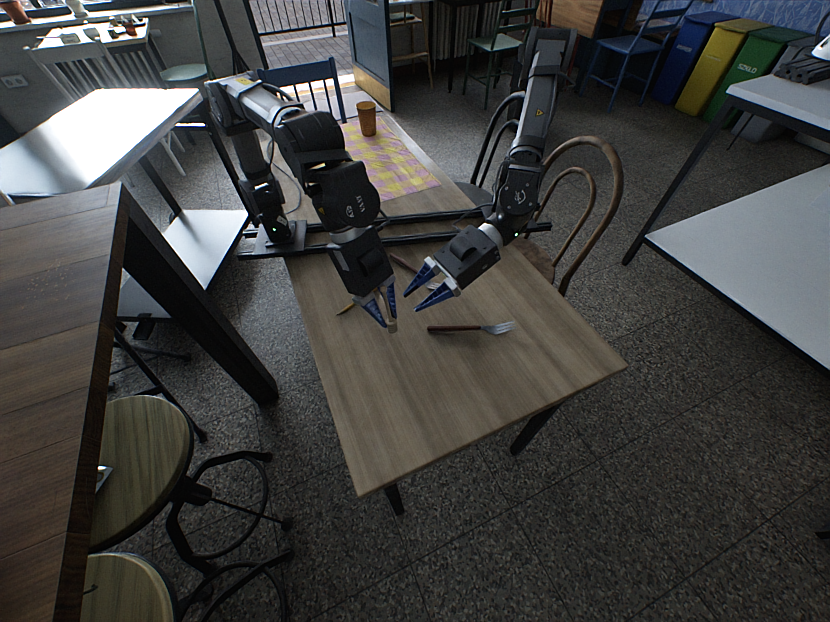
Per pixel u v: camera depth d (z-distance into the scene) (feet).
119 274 1.986
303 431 4.558
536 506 3.960
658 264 6.340
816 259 5.285
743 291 4.919
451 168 8.577
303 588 3.546
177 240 6.281
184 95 4.948
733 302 4.875
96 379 1.503
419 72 12.750
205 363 5.238
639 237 5.851
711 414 4.582
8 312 1.712
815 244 5.493
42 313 1.703
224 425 4.632
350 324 2.579
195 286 3.156
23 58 8.643
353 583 3.563
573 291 5.977
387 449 2.009
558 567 3.608
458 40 12.235
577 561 3.636
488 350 2.412
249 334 5.556
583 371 2.295
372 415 2.138
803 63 4.073
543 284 2.787
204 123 5.325
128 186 8.383
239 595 3.523
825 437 4.367
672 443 4.361
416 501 4.018
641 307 5.726
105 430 2.415
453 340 2.470
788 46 7.883
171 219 6.821
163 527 3.911
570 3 10.166
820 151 8.701
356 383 2.276
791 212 6.011
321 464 4.296
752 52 8.441
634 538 3.750
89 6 8.763
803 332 4.467
